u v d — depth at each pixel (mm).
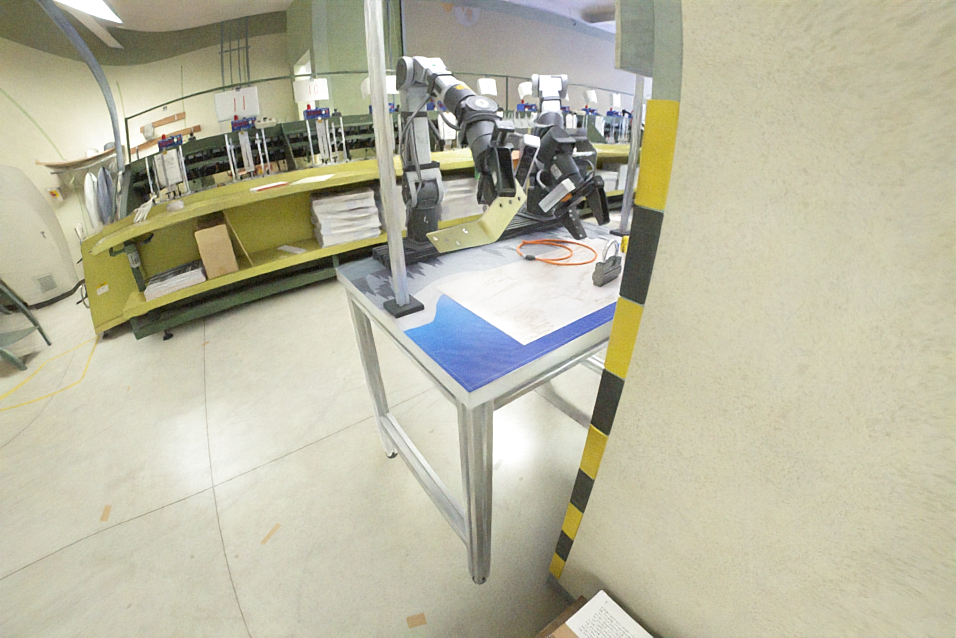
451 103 605
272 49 3800
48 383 1552
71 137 2636
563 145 722
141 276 1933
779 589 306
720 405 347
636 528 514
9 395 1449
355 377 1650
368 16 412
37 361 1790
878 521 209
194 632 639
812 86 174
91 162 2870
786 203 236
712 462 372
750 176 254
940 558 192
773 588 314
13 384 1545
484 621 775
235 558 885
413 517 1041
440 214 2882
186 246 2134
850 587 237
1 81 2352
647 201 342
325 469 1198
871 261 184
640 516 499
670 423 409
